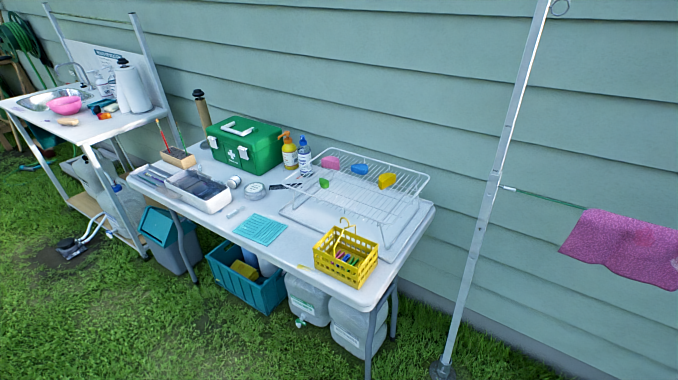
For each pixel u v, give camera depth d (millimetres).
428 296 1605
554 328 1297
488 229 1242
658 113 821
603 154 916
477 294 1430
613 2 765
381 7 1050
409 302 1632
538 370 1414
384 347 1526
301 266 988
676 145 829
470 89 1030
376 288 915
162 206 2306
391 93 1182
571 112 914
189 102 1942
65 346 1596
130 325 1670
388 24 1072
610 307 1133
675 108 802
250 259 1877
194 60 1712
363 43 1147
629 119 855
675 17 725
